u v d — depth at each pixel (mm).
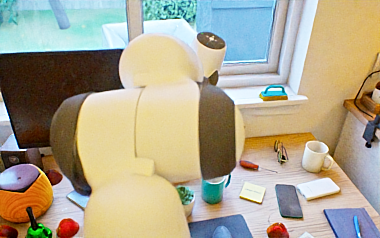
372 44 1369
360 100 1448
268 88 1374
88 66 972
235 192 1209
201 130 337
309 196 1181
